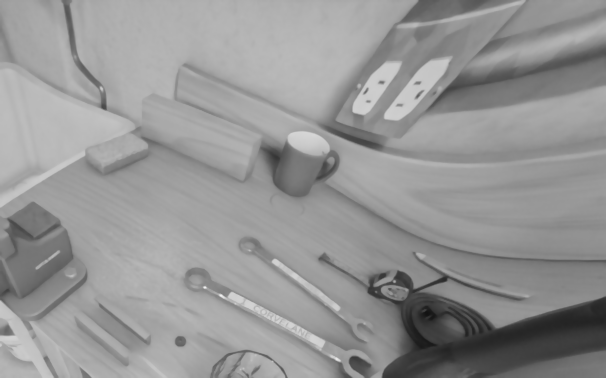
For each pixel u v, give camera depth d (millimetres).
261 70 594
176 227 569
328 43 537
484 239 545
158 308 501
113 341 446
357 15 518
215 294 507
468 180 517
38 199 595
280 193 613
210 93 656
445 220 547
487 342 255
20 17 923
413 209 558
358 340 481
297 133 554
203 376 456
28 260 445
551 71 487
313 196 616
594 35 463
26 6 891
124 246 550
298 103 585
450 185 524
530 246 537
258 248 543
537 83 491
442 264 544
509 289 516
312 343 470
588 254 533
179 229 567
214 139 584
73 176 623
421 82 479
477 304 515
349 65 533
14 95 958
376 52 488
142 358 466
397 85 489
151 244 552
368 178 570
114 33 744
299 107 588
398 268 547
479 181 514
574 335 235
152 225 570
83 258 539
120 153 609
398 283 469
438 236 563
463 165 512
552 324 238
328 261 545
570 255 536
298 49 555
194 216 580
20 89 944
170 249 549
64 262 503
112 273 527
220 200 599
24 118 1019
